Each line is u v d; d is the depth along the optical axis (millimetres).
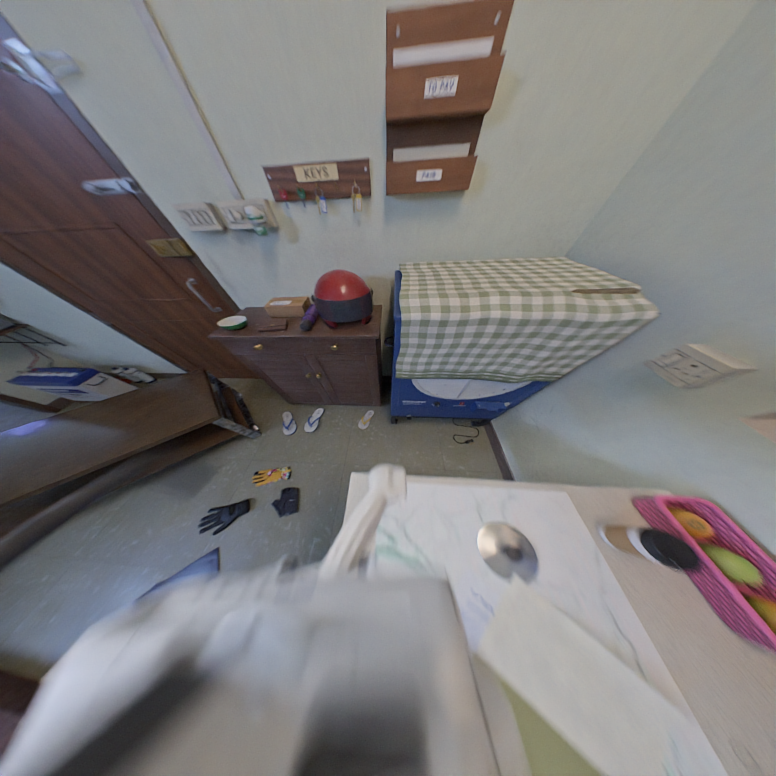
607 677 277
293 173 586
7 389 1390
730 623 298
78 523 1022
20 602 822
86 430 972
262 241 764
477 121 489
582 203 617
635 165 536
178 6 391
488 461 1154
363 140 529
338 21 396
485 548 377
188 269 883
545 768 235
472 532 401
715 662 282
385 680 72
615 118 477
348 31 404
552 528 400
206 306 1067
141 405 1079
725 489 378
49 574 882
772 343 336
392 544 393
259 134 530
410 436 1296
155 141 551
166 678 54
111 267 895
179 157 576
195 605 117
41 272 937
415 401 967
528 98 460
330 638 87
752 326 355
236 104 490
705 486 402
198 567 869
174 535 965
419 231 707
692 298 427
